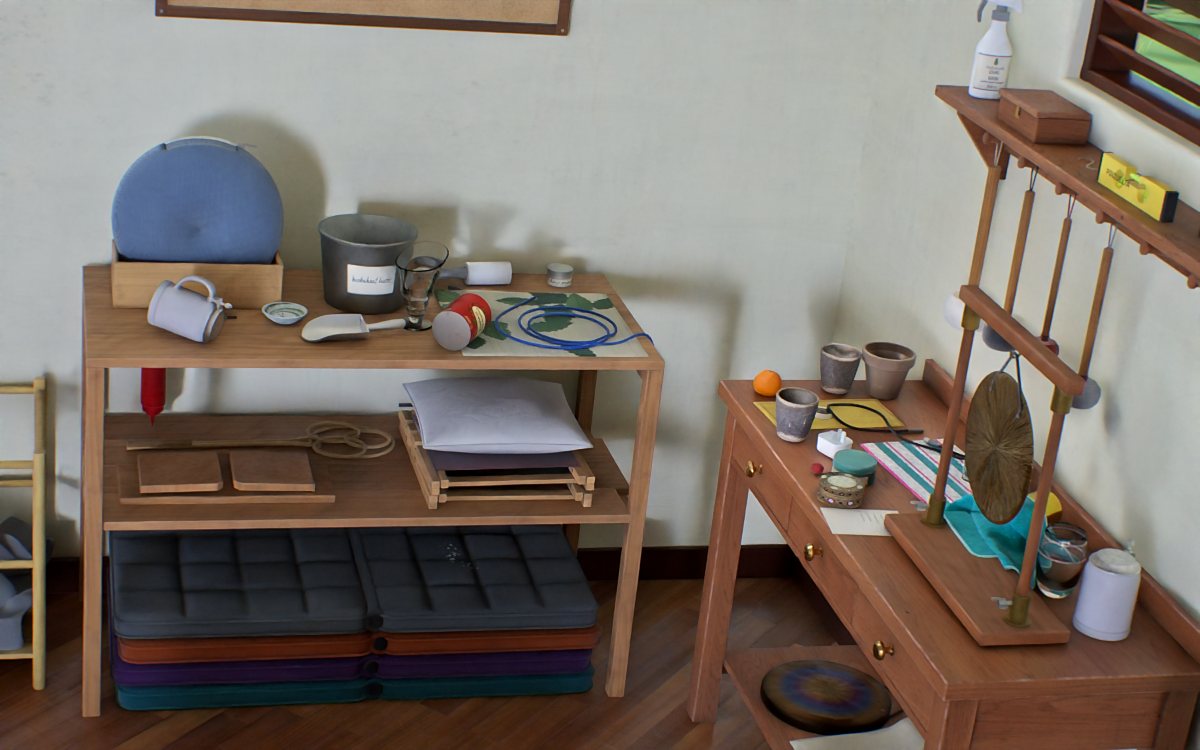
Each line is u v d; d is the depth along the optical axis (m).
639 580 5.214
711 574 4.476
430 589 4.583
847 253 4.992
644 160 4.783
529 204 4.759
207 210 4.313
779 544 5.278
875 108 4.825
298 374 4.788
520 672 4.597
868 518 3.794
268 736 4.379
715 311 4.980
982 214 4.116
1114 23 3.897
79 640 4.663
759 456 4.189
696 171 4.825
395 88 4.576
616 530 5.155
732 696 4.731
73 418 4.700
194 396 4.749
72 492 4.771
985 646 3.386
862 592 3.660
